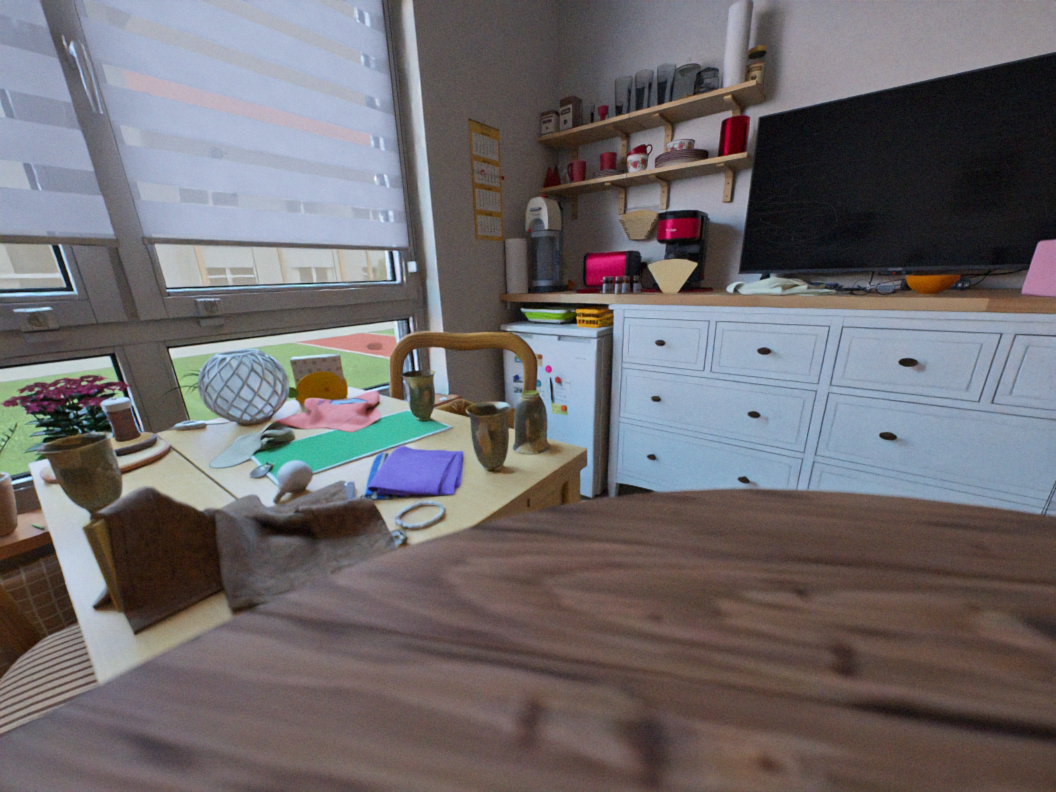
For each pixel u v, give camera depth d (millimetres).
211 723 162
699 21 1741
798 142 1538
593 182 1985
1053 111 1182
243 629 205
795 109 1518
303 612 215
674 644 190
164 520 482
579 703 165
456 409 1304
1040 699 162
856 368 1299
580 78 2098
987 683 169
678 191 1963
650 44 1872
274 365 1028
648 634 196
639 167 1871
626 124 1893
